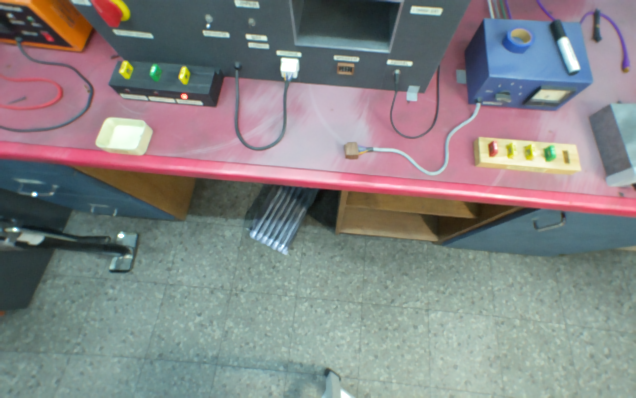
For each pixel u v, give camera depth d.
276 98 0.670
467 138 0.641
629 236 0.878
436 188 0.599
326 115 0.656
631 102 0.677
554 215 0.758
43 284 1.325
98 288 1.320
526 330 1.284
